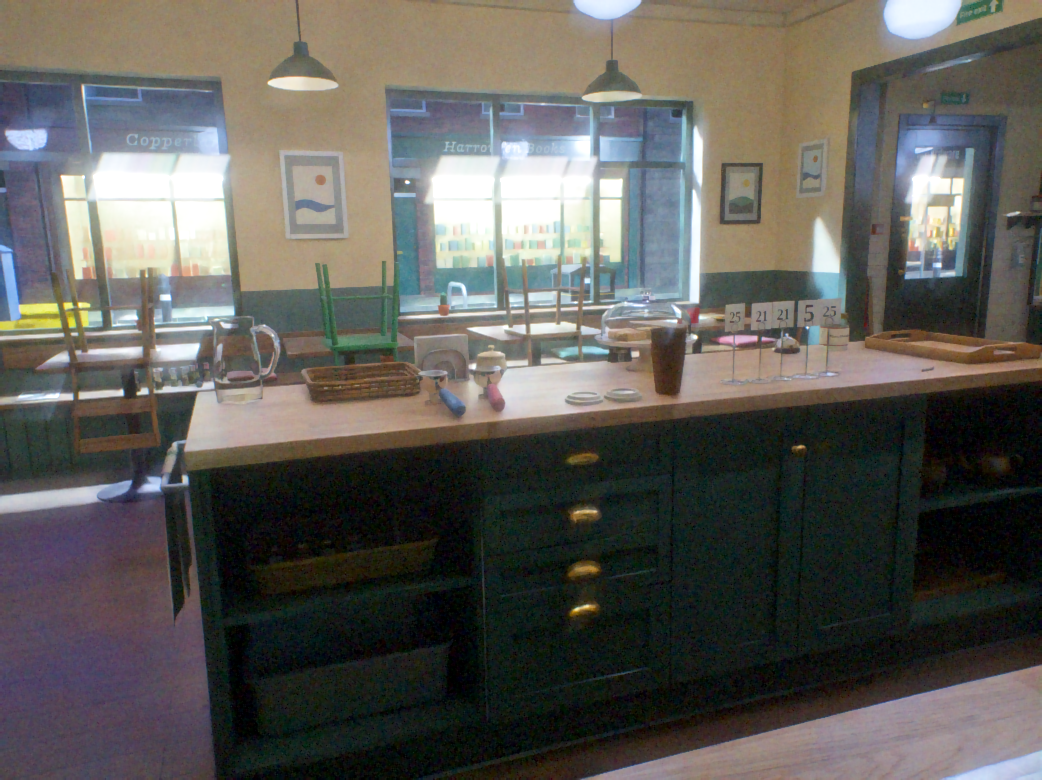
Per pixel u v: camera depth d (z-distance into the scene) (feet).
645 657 6.697
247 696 6.681
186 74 15.838
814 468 6.907
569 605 6.336
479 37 17.572
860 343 9.193
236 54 16.065
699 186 20.076
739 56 19.719
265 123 16.453
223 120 16.635
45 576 10.595
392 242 17.713
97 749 6.949
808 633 7.207
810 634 7.216
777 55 20.058
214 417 6.024
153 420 12.735
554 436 6.036
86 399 15.001
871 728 2.107
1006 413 8.569
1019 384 8.402
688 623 6.751
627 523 6.383
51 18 14.975
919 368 7.467
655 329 6.610
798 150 19.911
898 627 7.557
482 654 6.228
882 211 21.944
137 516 12.824
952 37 15.593
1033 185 23.530
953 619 7.870
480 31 17.557
